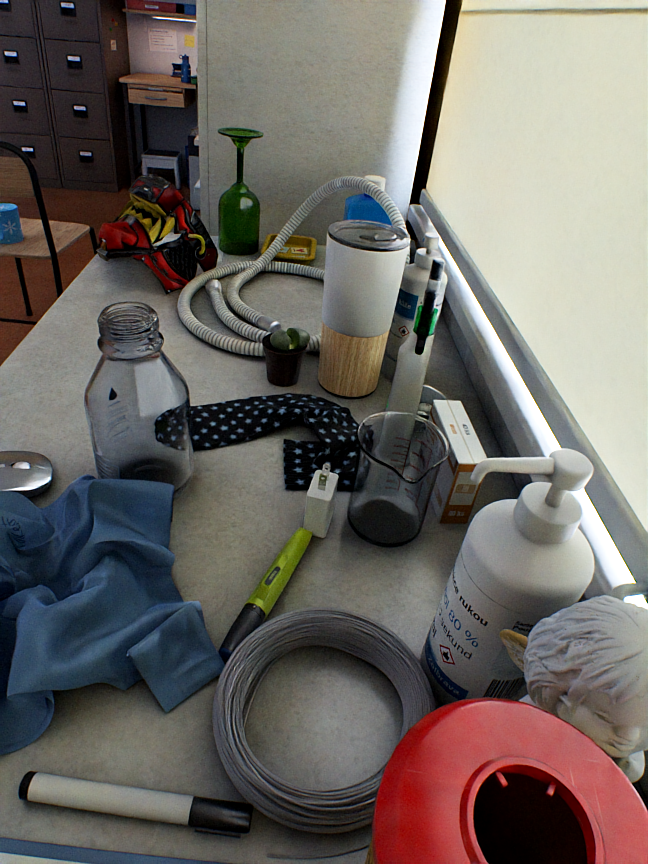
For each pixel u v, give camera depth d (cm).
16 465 48.8
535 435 48.7
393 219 80.6
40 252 194.8
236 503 51.1
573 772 18.9
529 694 25.2
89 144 391.0
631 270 38.7
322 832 30.1
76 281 85.2
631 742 22.6
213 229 111.6
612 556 38.0
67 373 65.0
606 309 41.7
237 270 92.3
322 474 45.7
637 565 34.8
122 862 28.6
